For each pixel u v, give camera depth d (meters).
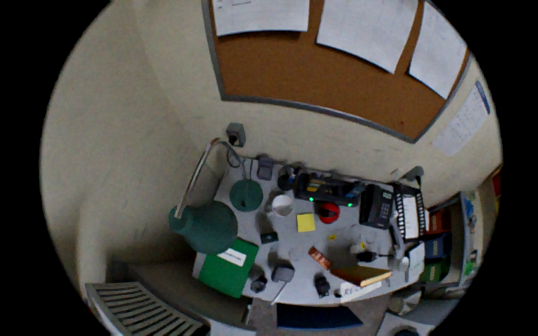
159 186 0.523
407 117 0.293
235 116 0.514
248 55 0.283
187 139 0.688
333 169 0.697
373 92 0.284
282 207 0.571
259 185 0.605
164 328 0.097
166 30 0.190
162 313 0.153
